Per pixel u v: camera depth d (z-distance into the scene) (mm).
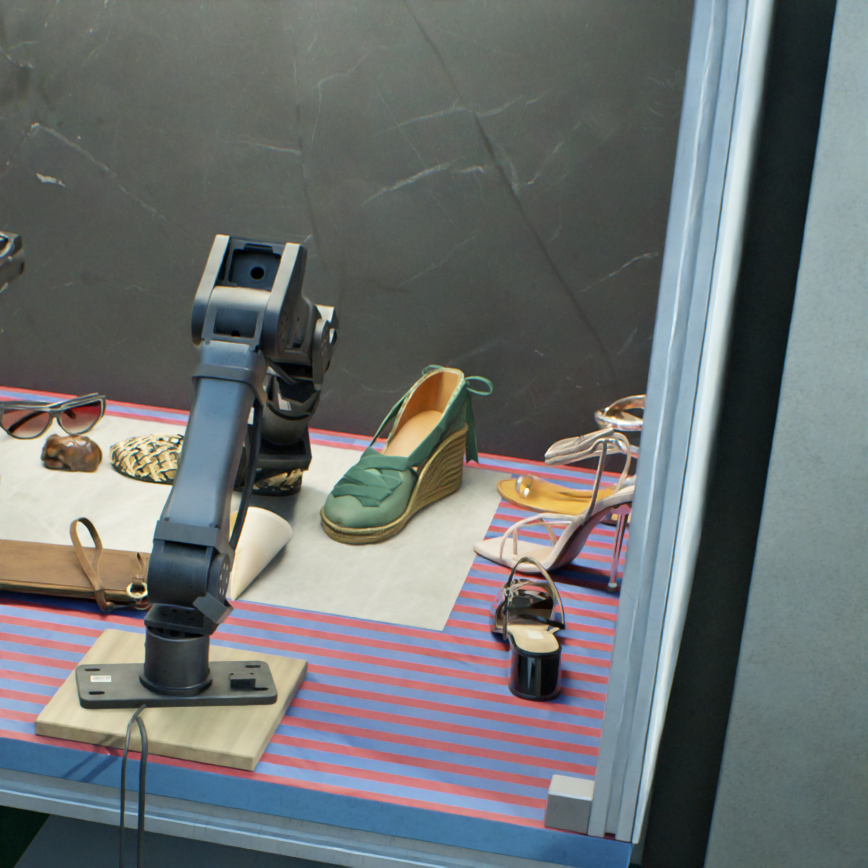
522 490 2667
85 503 2542
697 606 2873
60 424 2709
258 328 2104
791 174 2591
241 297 2115
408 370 2755
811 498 2303
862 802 2451
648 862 3062
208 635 2081
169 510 2064
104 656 2164
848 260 2180
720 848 2516
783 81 2542
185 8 2596
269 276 2174
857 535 2311
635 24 2502
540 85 2558
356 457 2738
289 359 2377
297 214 2690
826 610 2357
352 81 2599
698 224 1706
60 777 2047
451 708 2161
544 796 2022
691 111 1657
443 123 2602
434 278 2694
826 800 2459
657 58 2516
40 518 2494
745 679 2414
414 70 2579
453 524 2571
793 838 2490
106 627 2259
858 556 2321
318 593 2372
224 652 2193
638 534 1826
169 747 2023
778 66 2535
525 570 2457
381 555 2475
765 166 2594
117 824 2070
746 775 2467
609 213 2613
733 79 1639
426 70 2576
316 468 2694
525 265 2664
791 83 2541
